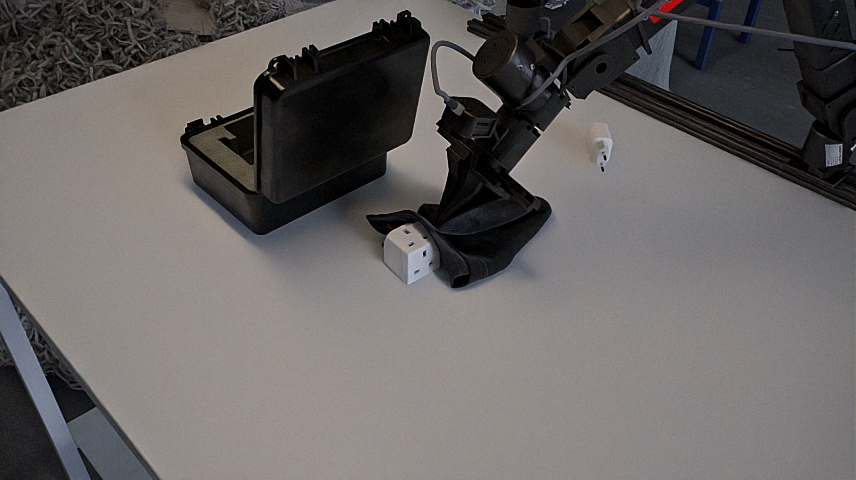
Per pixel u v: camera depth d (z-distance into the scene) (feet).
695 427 2.569
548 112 2.883
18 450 5.930
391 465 2.432
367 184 3.555
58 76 6.357
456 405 2.614
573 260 3.187
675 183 3.614
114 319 2.880
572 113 4.071
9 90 6.433
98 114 3.957
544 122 2.901
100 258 3.133
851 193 3.468
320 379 2.686
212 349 2.779
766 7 12.459
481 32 4.710
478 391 2.661
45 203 3.395
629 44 2.780
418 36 2.928
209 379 2.676
